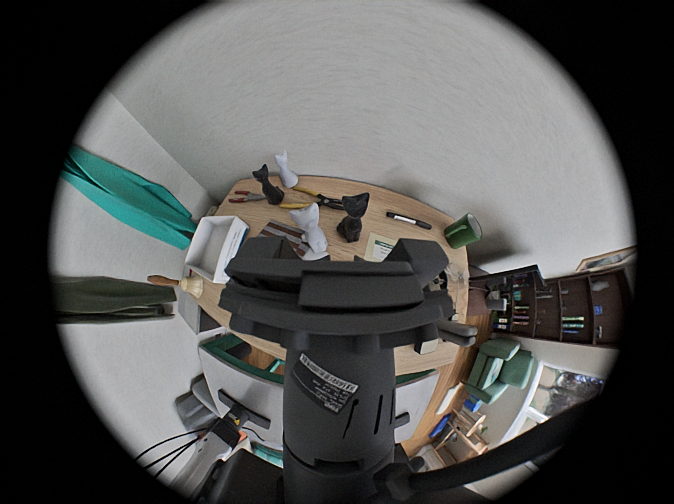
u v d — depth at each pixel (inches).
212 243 8.72
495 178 3.76
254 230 9.46
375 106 3.72
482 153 2.98
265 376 6.09
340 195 10.88
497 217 6.96
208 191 14.45
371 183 12.07
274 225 9.42
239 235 8.19
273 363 19.87
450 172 6.62
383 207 10.72
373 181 11.70
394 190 12.06
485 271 21.35
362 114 4.60
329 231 9.67
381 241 9.61
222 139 4.97
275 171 11.72
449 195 9.16
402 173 9.39
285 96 2.87
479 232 6.96
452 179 7.18
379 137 6.37
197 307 10.53
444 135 3.82
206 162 7.17
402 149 6.81
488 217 8.05
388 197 11.20
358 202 5.62
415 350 6.56
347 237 8.83
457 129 2.75
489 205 6.62
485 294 19.09
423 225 9.99
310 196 10.72
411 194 11.69
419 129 4.40
